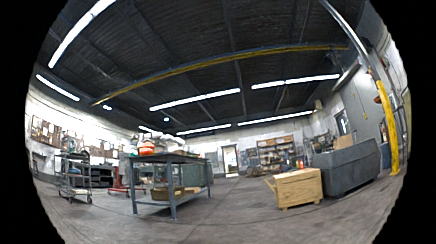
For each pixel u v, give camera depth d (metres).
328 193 1.336
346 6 2.177
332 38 3.693
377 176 1.167
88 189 3.414
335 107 5.934
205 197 3.101
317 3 2.516
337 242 0.496
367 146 1.238
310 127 9.419
